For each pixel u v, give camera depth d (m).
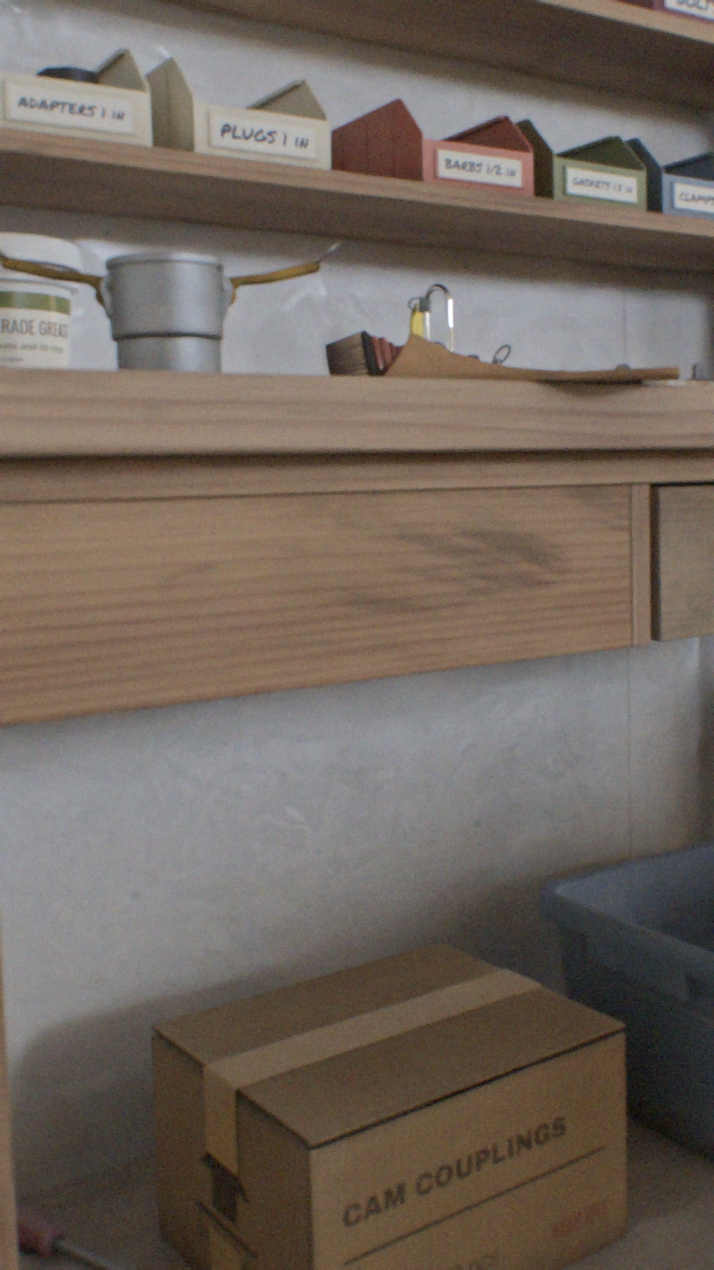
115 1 1.158
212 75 1.215
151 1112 1.239
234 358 1.244
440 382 0.718
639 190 1.293
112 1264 1.005
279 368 1.272
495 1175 0.959
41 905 1.166
